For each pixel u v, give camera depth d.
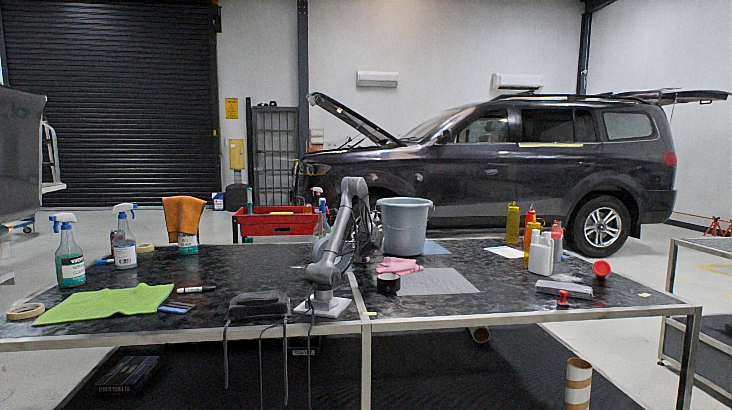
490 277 1.784
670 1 7.381
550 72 9.622
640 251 5.552
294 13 8.690
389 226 2.086
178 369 1.979
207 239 6.076
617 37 8.655
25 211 3.489
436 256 2.115
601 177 4.981
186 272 1.825
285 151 8.937
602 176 4.983
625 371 2.588
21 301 1.479
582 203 5.109
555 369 2.000
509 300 1.521
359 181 1.518
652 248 5.720
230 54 8.632
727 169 6.412
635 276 4.482
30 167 3.510
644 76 7.971
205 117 8.674
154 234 6.385
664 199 5.190
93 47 8.209
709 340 2.329
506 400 1.756
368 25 8.925
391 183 4.639
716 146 6.581
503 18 9.299
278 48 8.743
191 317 1.353
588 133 5.114
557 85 9.689
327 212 3.475
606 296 1.568
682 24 7.150
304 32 8.571
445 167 4.717
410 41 9.093
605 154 4.990
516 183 4.860
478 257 2.102
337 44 8.894
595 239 5.174
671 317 2.619
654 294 1.592
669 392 2.370
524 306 1.465
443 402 1.738
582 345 2.922
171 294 1.558
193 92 8.575
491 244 2.380
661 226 7.303
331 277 1.380
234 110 8.794
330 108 5.740
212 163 8.834
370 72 8.875
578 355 2.135
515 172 4.838
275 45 8.727
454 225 4.885
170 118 8.588
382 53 9.047
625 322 3.308
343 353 2.140
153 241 5.929
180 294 1.558
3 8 7.915
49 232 6.476
